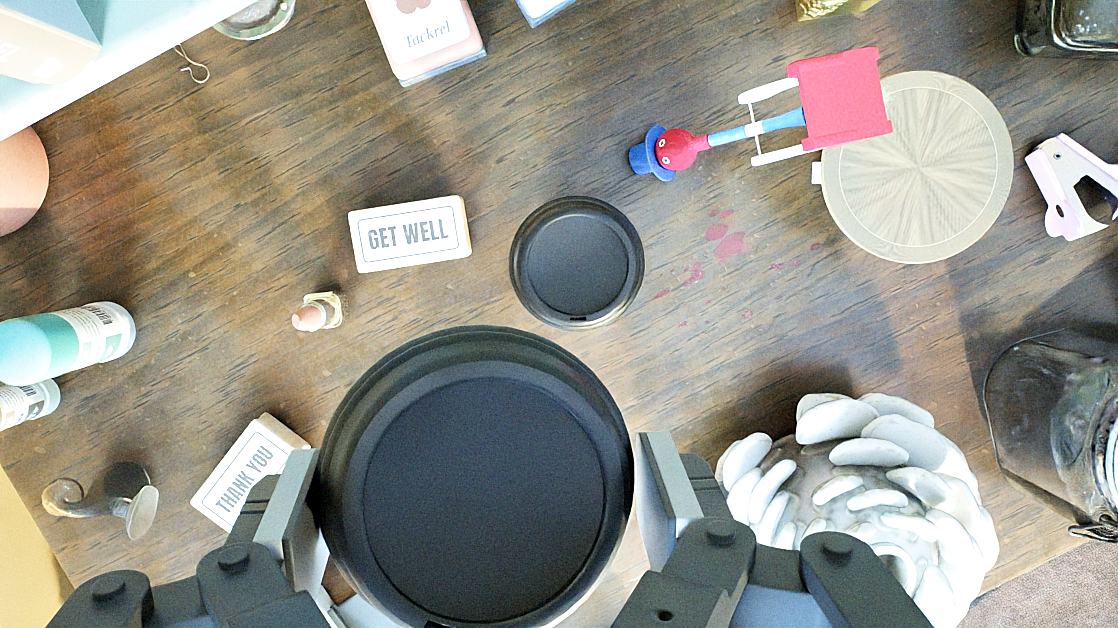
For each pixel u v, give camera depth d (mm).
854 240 478
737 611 154
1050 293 546
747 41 531
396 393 174
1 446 551
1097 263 545
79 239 539
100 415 549
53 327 462
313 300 498
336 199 538
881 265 544
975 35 531
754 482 483
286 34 529
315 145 535
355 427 174
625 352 548
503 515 180
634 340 547
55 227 538
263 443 523
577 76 532
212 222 539
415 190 538
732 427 553
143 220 538
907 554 429
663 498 170
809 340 548
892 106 472
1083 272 545
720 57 532
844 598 140
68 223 538
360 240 512
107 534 556
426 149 536
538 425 181
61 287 542
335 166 536
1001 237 543
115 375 547
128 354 546
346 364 547
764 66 532
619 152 536
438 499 178
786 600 151
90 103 532
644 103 534
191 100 532
